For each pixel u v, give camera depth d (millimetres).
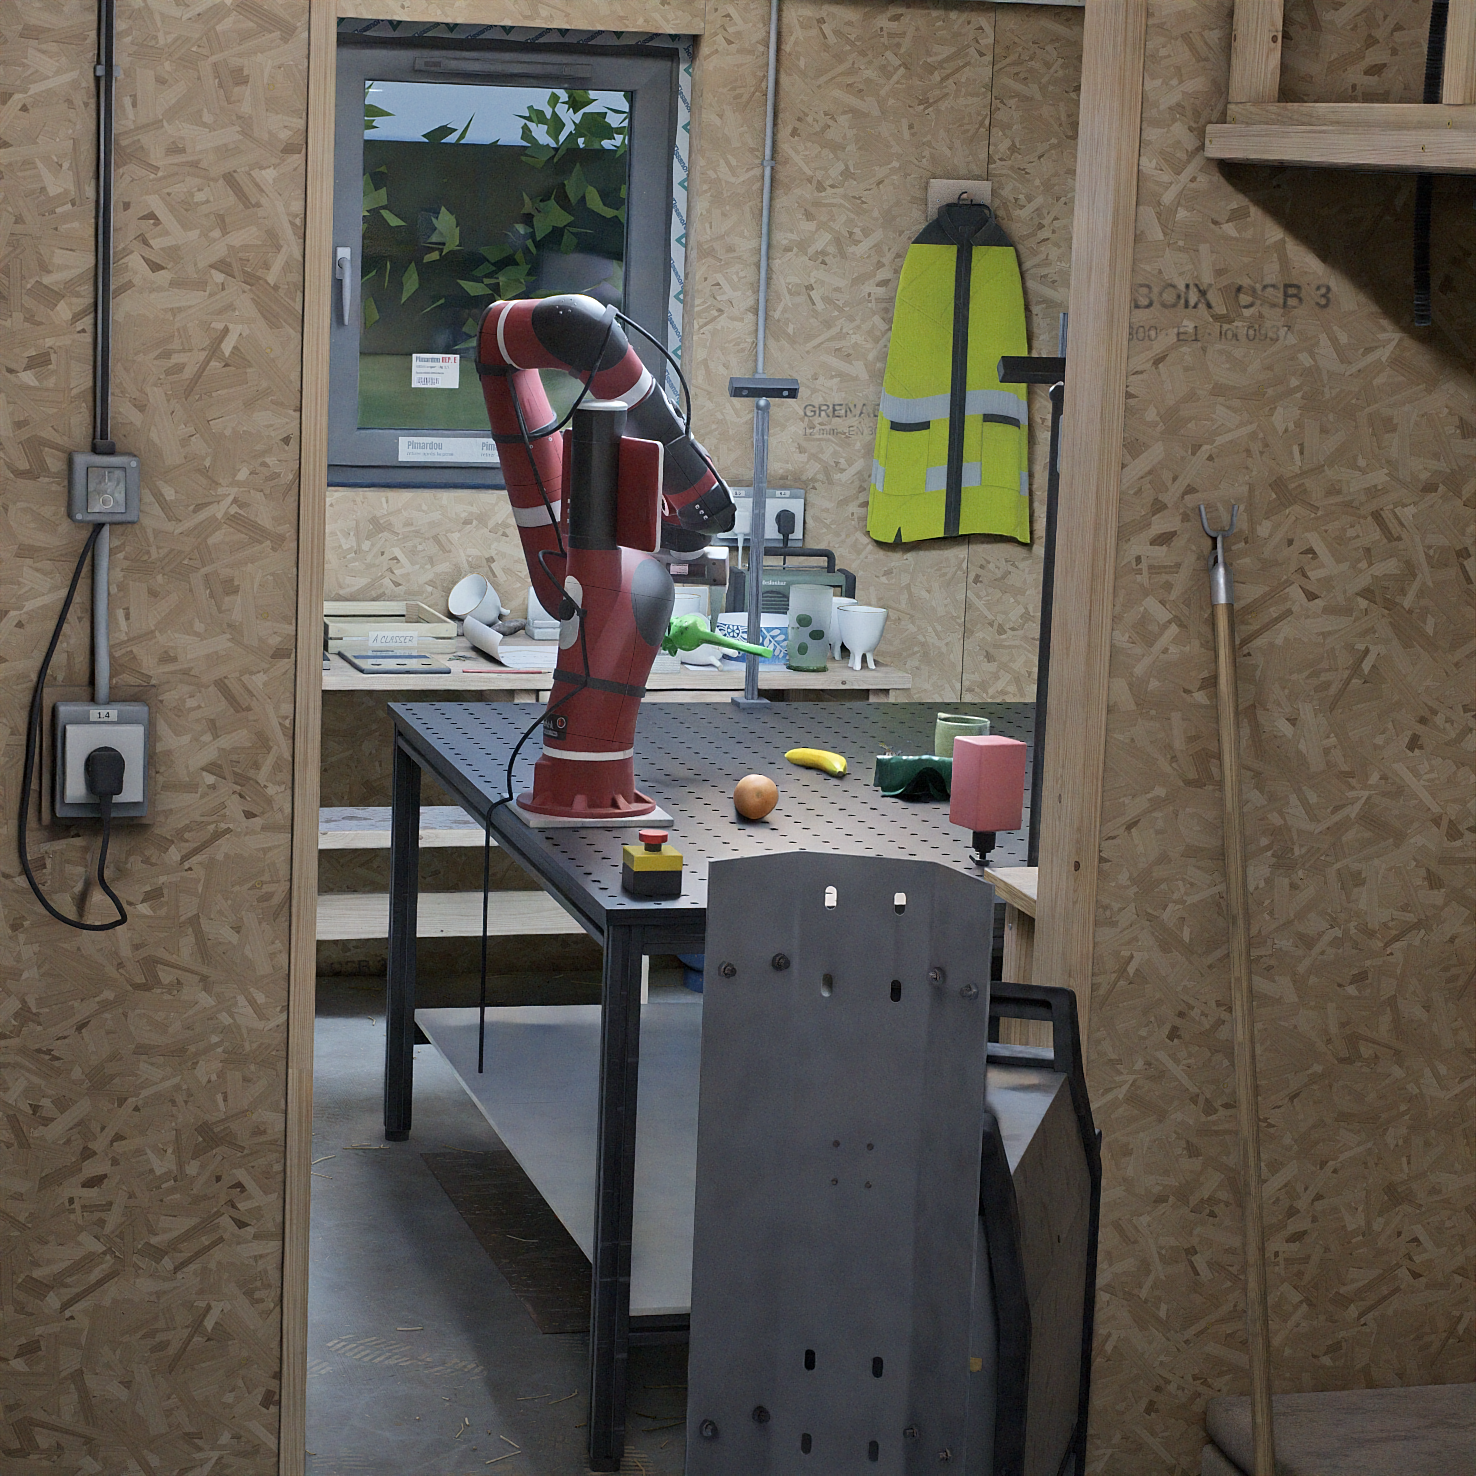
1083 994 4479
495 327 5498
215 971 4188
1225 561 4438
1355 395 4448
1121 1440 4598
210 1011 4194
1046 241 8020
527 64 7714
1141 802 4461
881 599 8055
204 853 4162
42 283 4009
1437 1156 4652
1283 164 4173
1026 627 8157
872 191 7896
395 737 6521
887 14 7839
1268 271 4391
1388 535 4490
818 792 5815
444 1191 6323
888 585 8054
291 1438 4301
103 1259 4209
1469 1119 4655
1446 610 4528
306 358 4096
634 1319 5004
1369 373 4448
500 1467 5033
